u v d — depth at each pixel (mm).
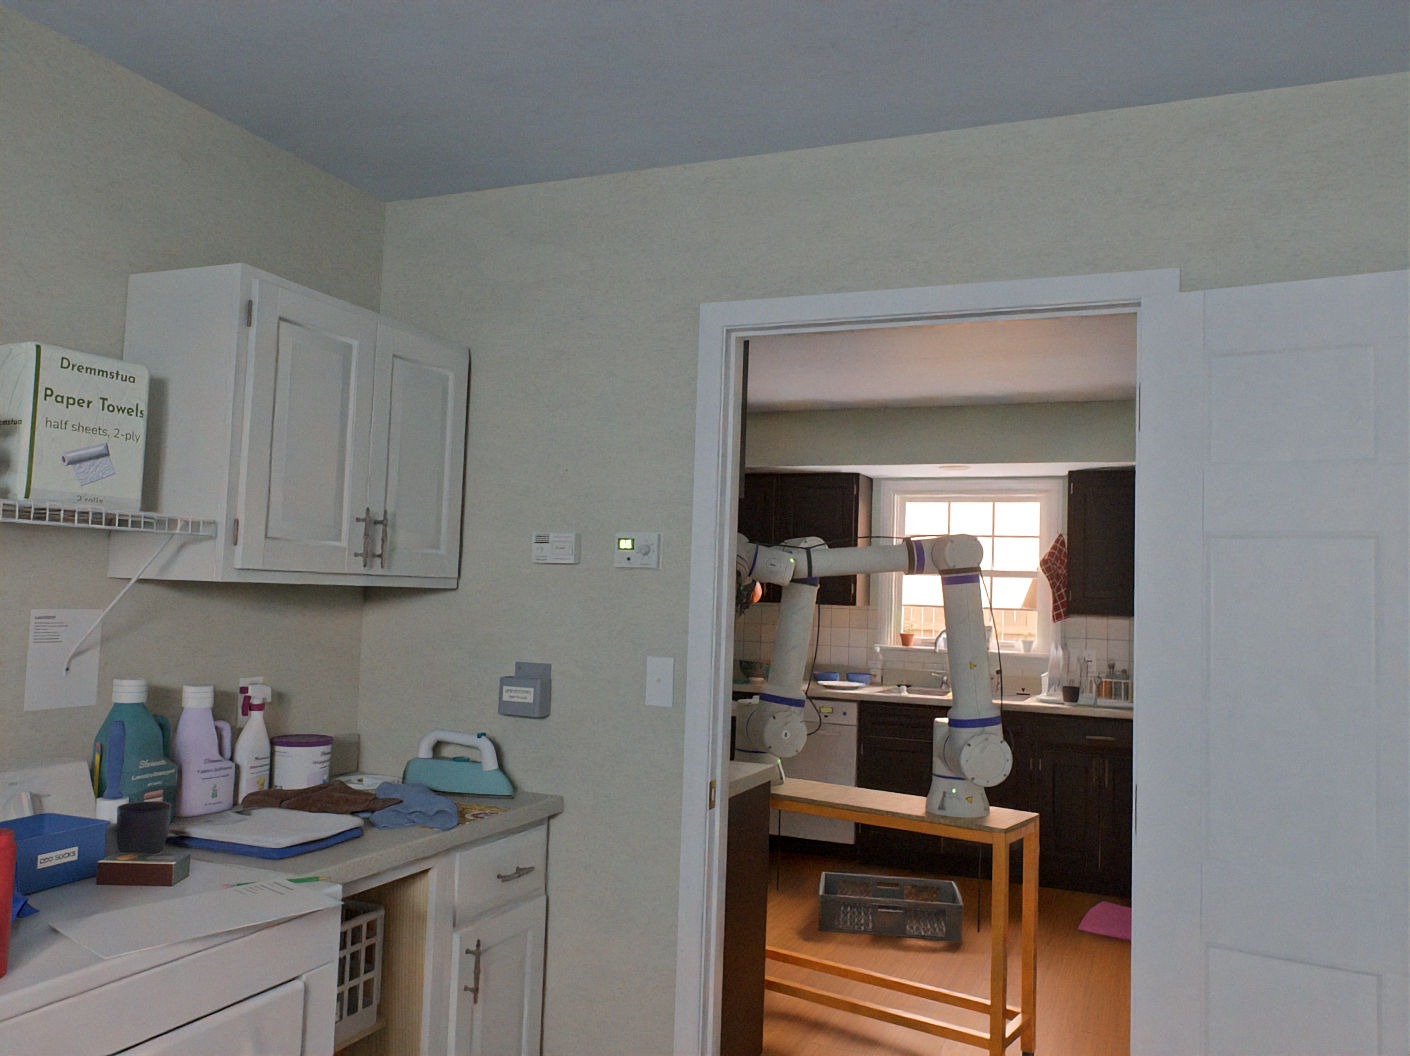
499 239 2871
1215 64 2099
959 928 4644
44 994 1321
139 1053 1432
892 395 5606
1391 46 2011
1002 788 5594
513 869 2490
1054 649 5794
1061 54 2082
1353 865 1953
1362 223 2112
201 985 1535
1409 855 1907
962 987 4080
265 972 1644
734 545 2667
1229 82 2169
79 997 1364
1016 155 2374
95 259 2210
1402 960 1901
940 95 2268
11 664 2055
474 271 2894
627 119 2436
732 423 2621
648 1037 2546
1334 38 1990
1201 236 2220
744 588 5892
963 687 3310
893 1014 3431
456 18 2027
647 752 2601
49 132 2118
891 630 6494
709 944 2538
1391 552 1954
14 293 2056
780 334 2595
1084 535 5816
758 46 2092
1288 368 2063
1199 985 2056
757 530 6519
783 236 2567
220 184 2498
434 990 2258
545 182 2830
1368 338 1996
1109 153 2300
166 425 2205
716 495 2573
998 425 5735
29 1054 1304
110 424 2015
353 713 2917
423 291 2952
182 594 2409
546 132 2520
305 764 2540
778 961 4299
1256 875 2023
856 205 2504
